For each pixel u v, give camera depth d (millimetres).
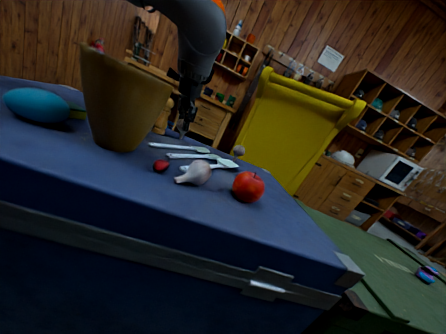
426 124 2043
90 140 309
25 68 1796
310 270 280
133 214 222
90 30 2339
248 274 274
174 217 227
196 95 510
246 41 1824
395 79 2135
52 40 1934
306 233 343
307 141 1427
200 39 377
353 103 1171
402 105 2125
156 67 2019
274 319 327
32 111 262
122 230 230
